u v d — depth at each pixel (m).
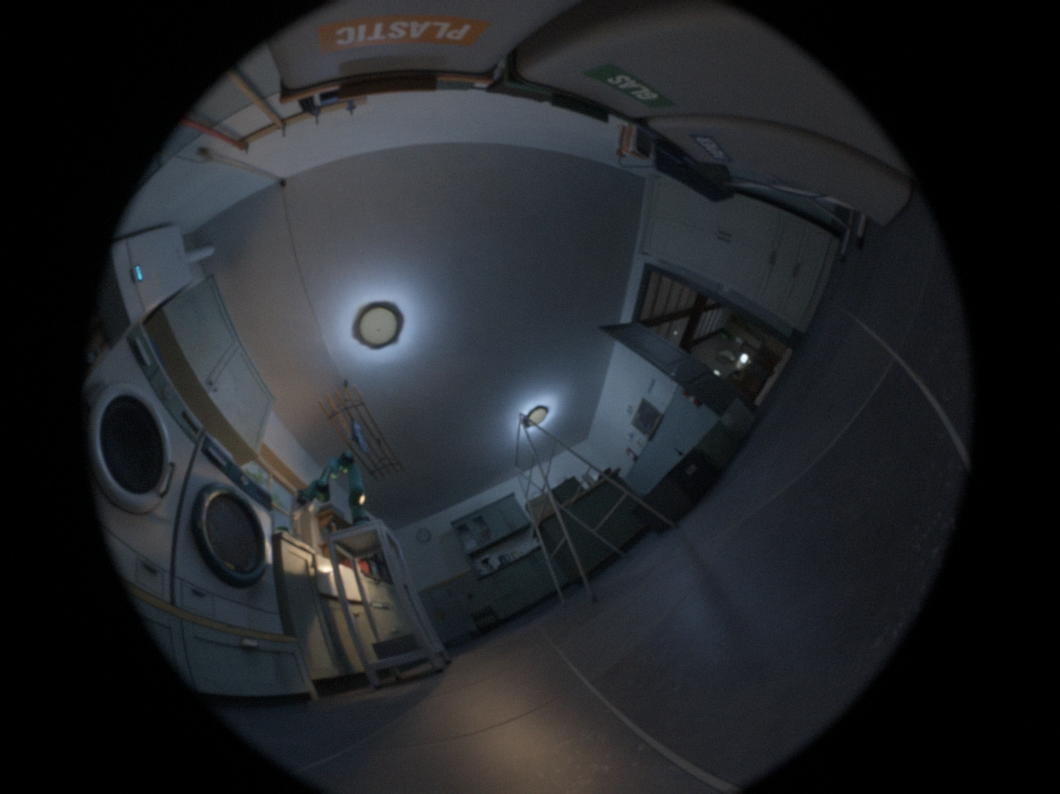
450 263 2.140
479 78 0.151
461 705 0.227
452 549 4.265
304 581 0.774
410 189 1.481
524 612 3.094
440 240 1.939
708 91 0.095
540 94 0.524
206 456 0.467
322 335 1.768
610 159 1.830
